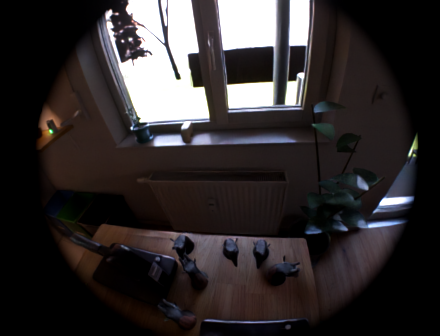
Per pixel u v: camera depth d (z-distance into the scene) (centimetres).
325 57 69.8
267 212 102.0
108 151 101.8
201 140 91.1
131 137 103.7
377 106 67.1
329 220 83.2
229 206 102.3
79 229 115.9
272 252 53.5
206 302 43.5
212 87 82.7
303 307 39.6
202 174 100.2
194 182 92.1
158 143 93.3
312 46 66.4
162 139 96.7
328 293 93.4
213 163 98.5
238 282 47.2
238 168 98.8
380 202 114.4
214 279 48.5
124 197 131.6
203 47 73.4
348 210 66.3
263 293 44.1
